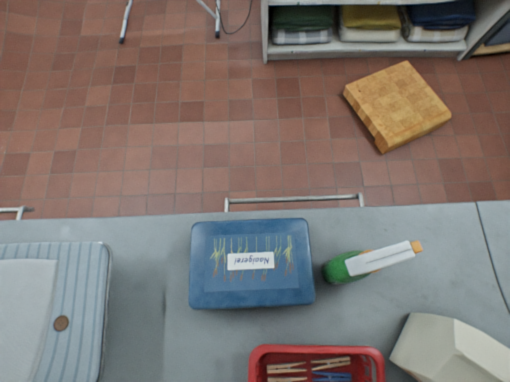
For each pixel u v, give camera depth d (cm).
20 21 203.5
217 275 53.5
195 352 55.8
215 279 53.2
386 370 54.6
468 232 62.9
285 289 52.7
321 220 63.9
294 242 55.3
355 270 41.0
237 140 173.5
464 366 39.1
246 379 54.3
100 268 50.6
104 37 199.9
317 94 183.4
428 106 168.1
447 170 166.8
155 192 163.3
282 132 175.1
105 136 174.7
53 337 47.0
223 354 55.7
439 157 169.4
